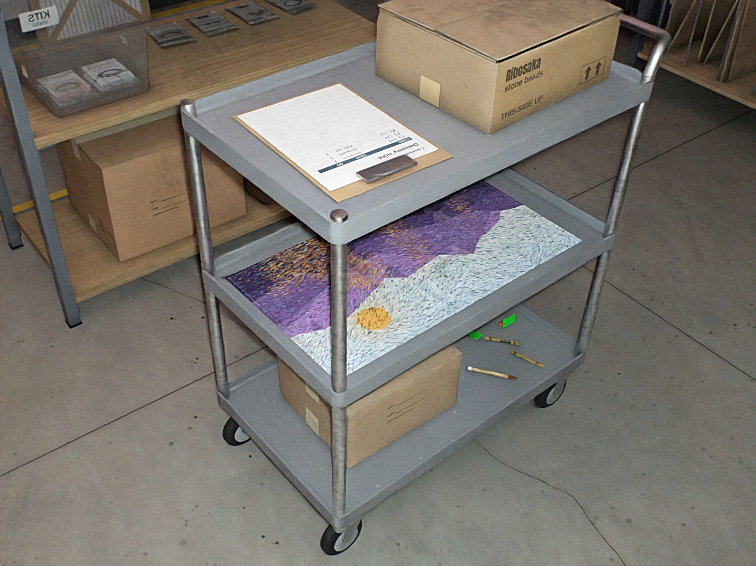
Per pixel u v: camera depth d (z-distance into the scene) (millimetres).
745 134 3207
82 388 2141
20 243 2568
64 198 2601
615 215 1781
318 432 1836
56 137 1995
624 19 1651
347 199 1305
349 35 2438
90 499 1887
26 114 1919
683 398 2163
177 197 2374
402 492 1922
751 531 1864
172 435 2032
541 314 2397
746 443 2055
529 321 2147
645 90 1587
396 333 1589
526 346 2077
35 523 1837
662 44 1568
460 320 1622
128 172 2233
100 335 2289
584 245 1813
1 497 1886
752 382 2212
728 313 2419
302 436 1845
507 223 1866
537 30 1468
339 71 1637
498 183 1990
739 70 3122
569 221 1879
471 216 1883
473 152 1419
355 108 1517
